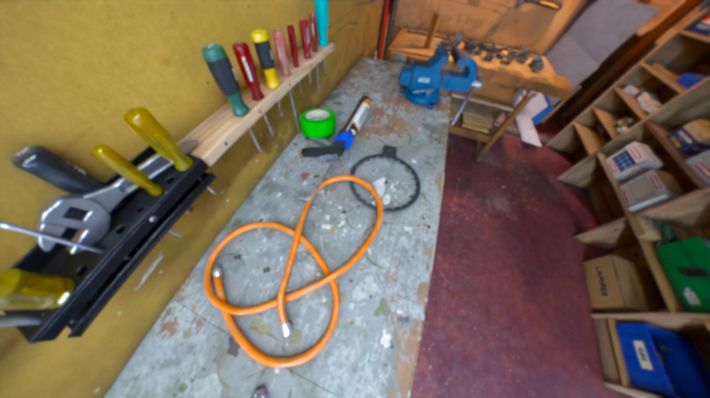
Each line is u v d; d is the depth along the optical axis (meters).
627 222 1.083
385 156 0.544
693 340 0.822
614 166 1.260
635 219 1.016
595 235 1.293
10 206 0.140
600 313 1.112
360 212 0.452
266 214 0.448
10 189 0.138
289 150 0.565
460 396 0.926
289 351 0.306
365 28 0.858
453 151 1.939
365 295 0.355
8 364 0.159
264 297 0.351
